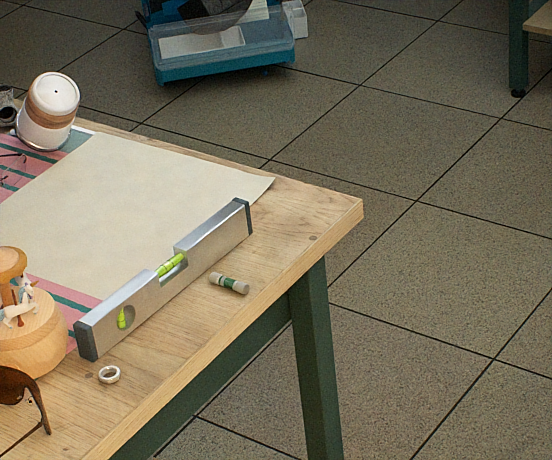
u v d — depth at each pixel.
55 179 1.909
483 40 3.984
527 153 3.450
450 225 3.222
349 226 1.783
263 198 1.817
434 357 2.832
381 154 3.519
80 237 1.781
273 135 3.657
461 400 2.715
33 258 1.751
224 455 2.656
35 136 1.944
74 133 2.014
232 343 1.784
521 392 2.716
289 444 2.662
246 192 1.832
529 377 2.751
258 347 1.840
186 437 2.709
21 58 4.204
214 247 1.693
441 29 4.071
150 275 1.614
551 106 3.630
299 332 1.883
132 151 1.951
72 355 1.582
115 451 1.482
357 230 3.245
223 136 3.681
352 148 3.559
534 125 3.559
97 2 4.492
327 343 1.900
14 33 4.359
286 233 1.743
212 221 1.696
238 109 3.796
